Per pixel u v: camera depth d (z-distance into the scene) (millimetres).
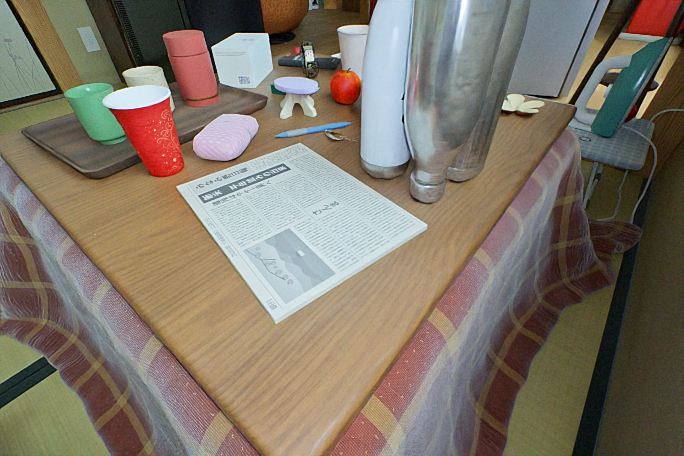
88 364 643
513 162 496
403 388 281
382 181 462
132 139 435
